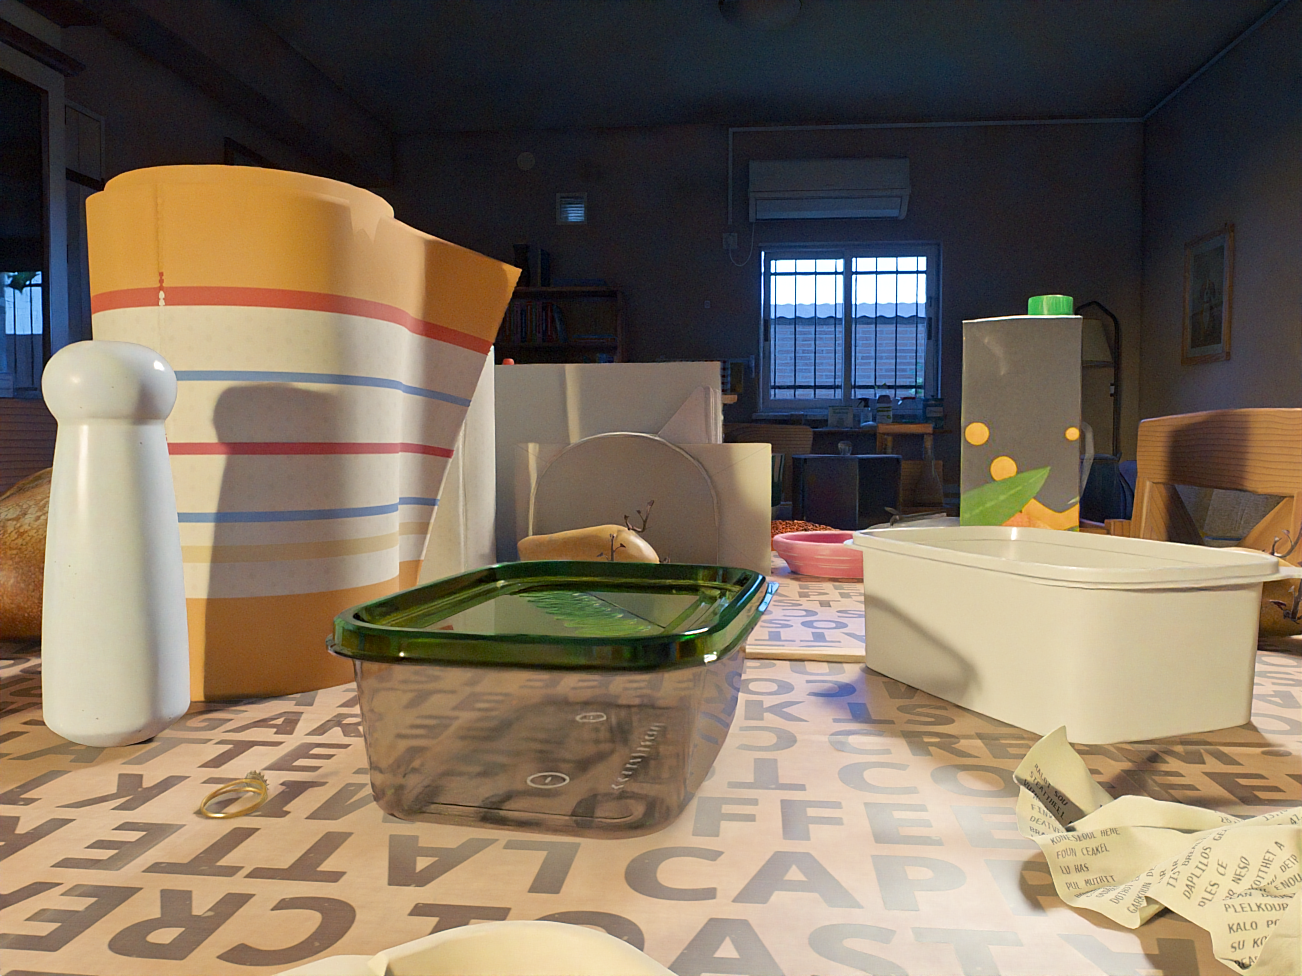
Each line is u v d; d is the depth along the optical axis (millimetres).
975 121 5096
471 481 775
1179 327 4590
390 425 493
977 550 547
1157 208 4849
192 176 430
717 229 5257
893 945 226
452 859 272
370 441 476
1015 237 5109
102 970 213
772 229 5228
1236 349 4040
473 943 173
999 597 405
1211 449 1123
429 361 556
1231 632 390
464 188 5381
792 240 5221
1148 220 4961
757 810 309
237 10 3759
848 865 269
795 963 218
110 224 441
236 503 435
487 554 794
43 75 2438
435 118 5156
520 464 847
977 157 5111
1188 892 219
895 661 476
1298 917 196
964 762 356
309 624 451
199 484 433
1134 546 478
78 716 353
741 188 5236
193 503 434
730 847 281
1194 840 253
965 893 252
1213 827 267
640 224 5295
